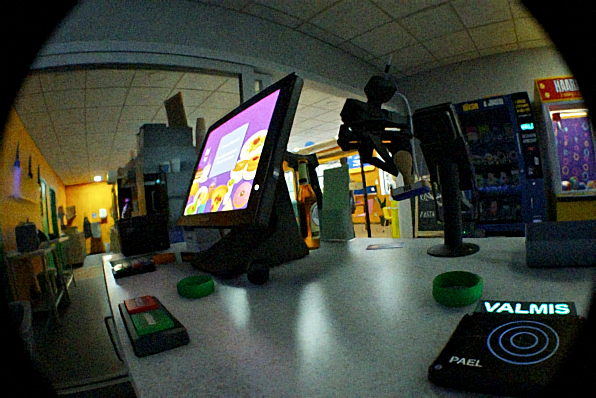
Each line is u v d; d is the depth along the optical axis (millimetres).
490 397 103
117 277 518
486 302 227
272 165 427
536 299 192
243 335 254
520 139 1847
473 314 194
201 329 271
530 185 1836
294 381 171
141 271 561
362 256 542
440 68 3002
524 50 2013
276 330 261
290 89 462
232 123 611
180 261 696
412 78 3353
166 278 513
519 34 1733
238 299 367
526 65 2065
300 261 569
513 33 1759
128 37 1211
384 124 477
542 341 116
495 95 2086
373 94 436
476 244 453
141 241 890
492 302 223
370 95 438
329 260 546
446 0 1551
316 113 5100
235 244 581
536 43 1770
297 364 195
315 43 2366
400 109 3481
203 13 1562
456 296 238
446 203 452
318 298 342
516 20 1505
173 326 234
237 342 239
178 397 149
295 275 466
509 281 258
